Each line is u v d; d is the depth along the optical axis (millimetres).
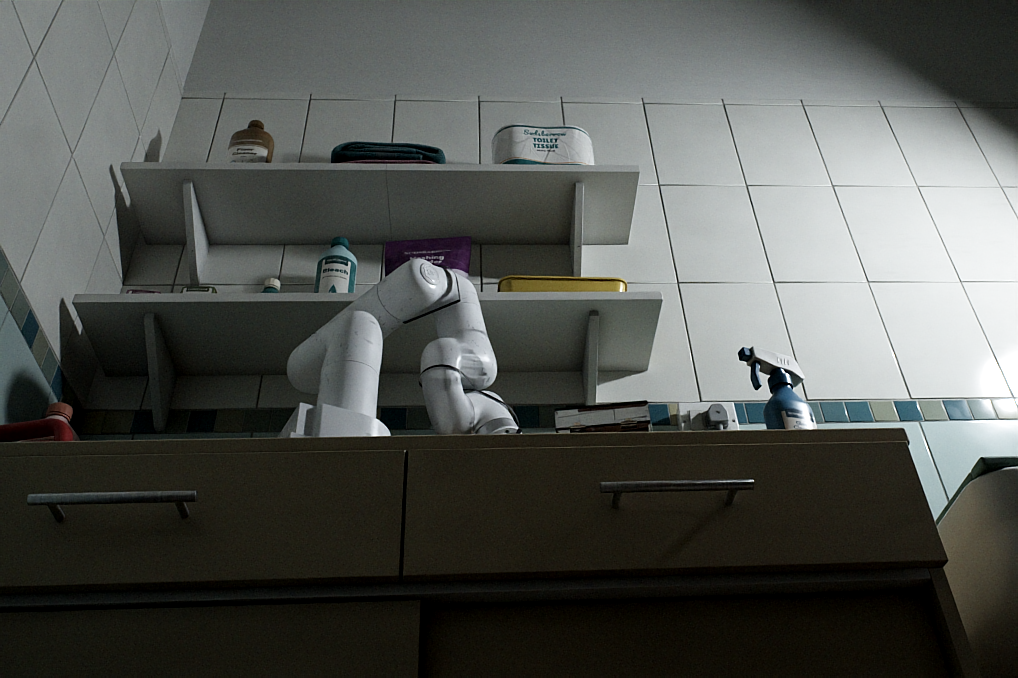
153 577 1016
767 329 1991
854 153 2387
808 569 1079
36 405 1573
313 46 2565
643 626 1060
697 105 2478
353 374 1344
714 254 2126
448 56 2571
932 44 2746
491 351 1604
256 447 1136
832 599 1094
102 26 1861
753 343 1964
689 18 2761
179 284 1980
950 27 2811
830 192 2285
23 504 1062
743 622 1070
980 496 1184
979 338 2009
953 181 2338
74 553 1028
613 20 2731
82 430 1738
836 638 1064
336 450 1140
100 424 1748
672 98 2491
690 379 1894
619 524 1088
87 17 1788
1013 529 1146
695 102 2486
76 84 1737
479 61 2565
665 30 2714
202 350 1777
